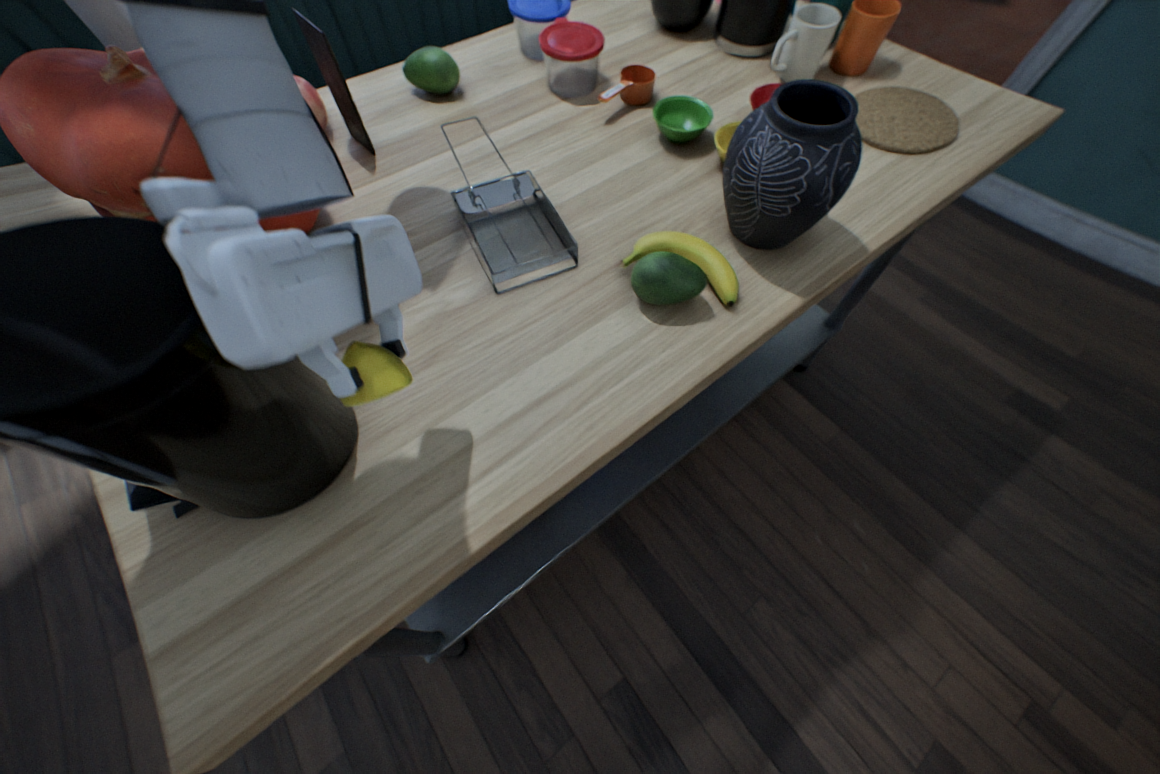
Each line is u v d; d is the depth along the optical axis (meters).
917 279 1.837
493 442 0.547
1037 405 1.566
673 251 0.676
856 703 1.153
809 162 0.564
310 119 0.331
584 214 0.743
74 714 1.144
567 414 0.567
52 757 1.112
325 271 0.343
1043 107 0.882
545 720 1.124
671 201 0.761
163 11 0.278
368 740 1.106
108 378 0.300
